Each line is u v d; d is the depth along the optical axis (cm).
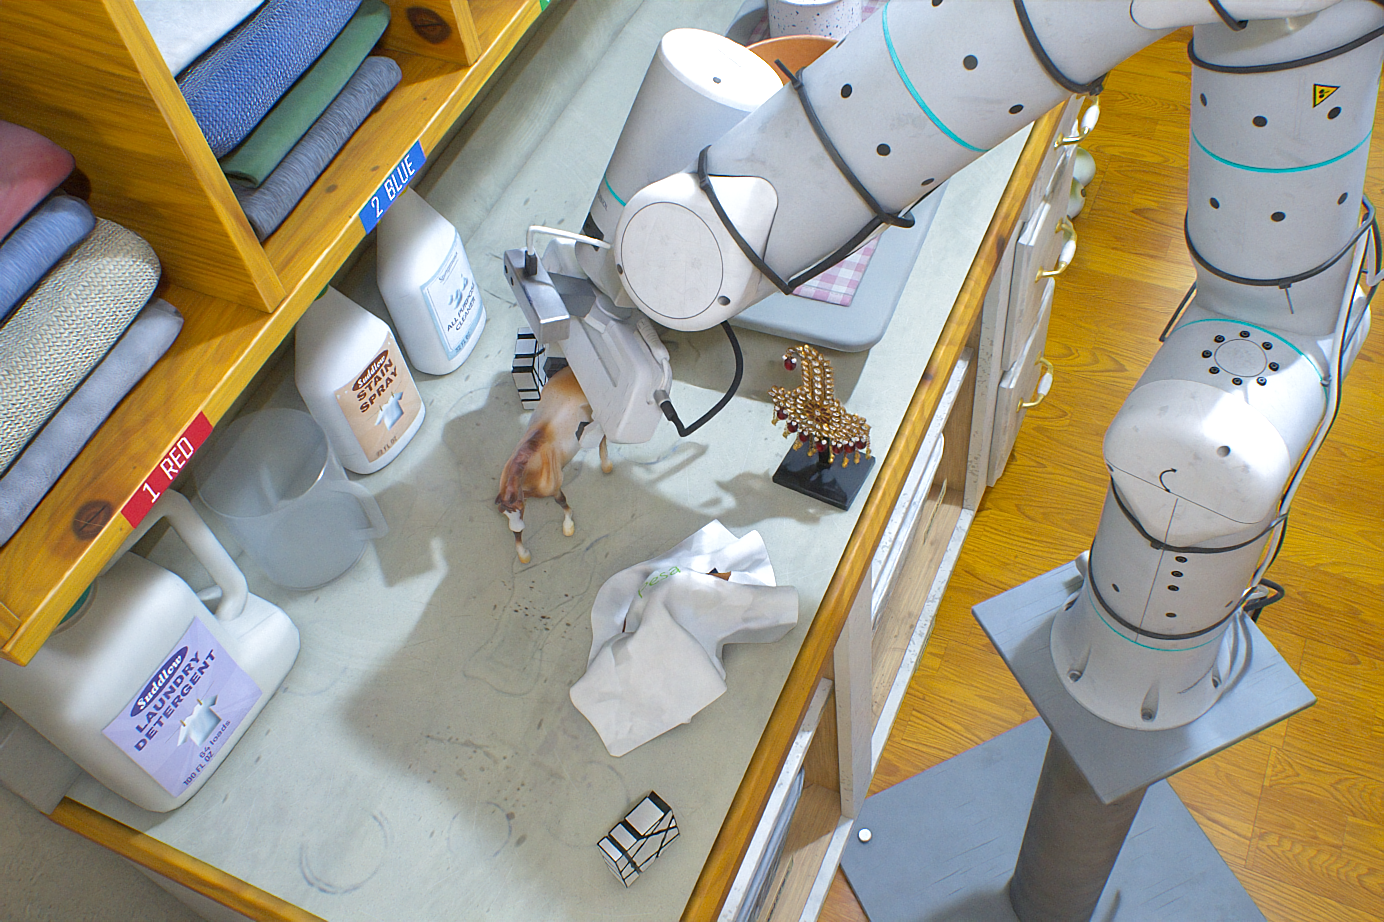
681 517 118.8
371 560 119.8
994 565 215.0
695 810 102.6
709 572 110.3
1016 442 228.7
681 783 104.0
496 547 119.2
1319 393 90.3
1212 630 108.4
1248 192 80.8
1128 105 275.5
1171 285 245.6
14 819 107.6
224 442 116.9
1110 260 250.9
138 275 68.0
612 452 124.0
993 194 138.3
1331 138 77.0
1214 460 86.9
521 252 105.2
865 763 175.1
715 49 94.9
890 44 72.9
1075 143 161.2
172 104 63.4
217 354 73.2
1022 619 126.5
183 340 74.1
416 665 112.9
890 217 78.9
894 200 78.4
